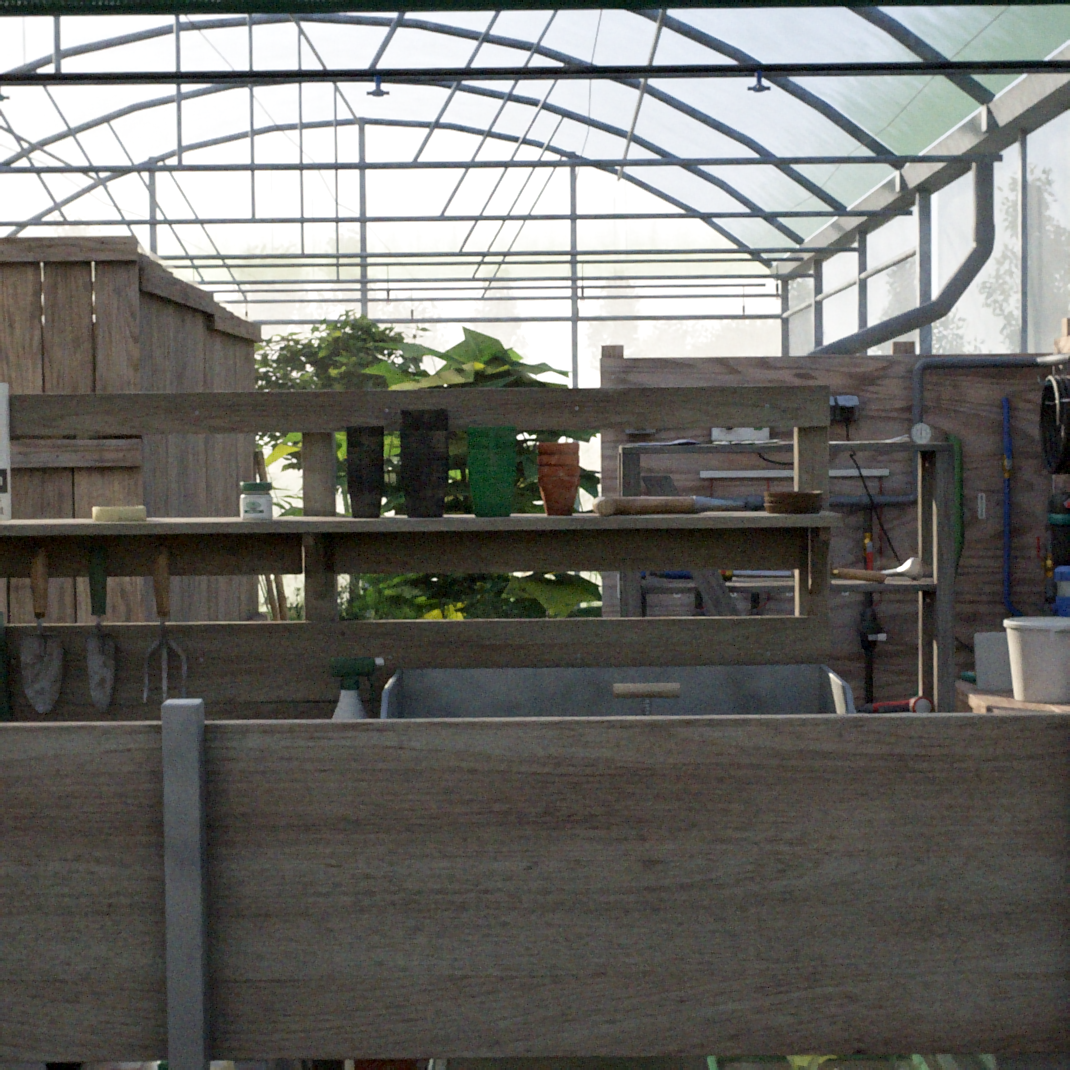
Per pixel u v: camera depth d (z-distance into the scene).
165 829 1.811
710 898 1.842
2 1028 1.850
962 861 1.839
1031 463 6.784
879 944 1.842
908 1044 1.846
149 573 4.276
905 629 6.809
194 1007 1.817
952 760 1.835
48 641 4.256
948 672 5.419
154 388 6.488
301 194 12.042
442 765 1.838
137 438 6.293
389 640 4.279
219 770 1.839
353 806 1.840
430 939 1.845
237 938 1.846
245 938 1.845
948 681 5.420
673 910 1.842
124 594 6.288
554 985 1.846
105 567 4.227
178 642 4.282
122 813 1.841
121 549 4.275
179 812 1.810
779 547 4.267
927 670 5.641
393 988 1.847
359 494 4.162
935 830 1.838
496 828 1.840
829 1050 1.847
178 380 6.909
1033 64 4.118
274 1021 1.848
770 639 4.275
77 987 1.848
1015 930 1.841
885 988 1.844
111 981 1.848
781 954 1.843
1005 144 8.456
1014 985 1.843
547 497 4.169
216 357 7.696
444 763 1.838
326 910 1.844
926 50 8.007
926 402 6.777
